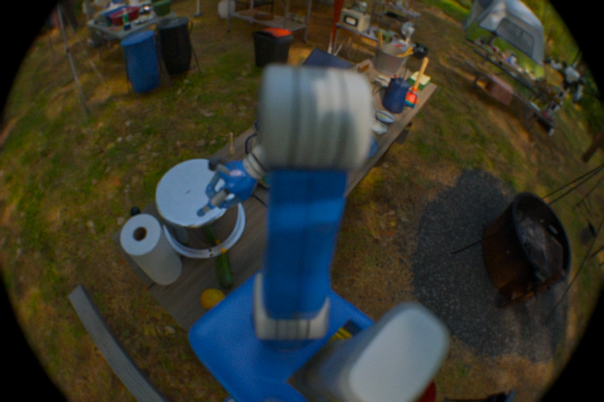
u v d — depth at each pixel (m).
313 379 0.412
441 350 0.260
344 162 0.238
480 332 1.515
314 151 0.225
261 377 0.445
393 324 0.277
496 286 1.727
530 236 1.785
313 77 0.214
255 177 0.616
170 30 2.263
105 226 1.663
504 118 3.403
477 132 2.954
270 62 2.947
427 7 8.062
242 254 0.899
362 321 0.538
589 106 6.291
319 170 0.258
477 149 2.736
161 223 0.920
